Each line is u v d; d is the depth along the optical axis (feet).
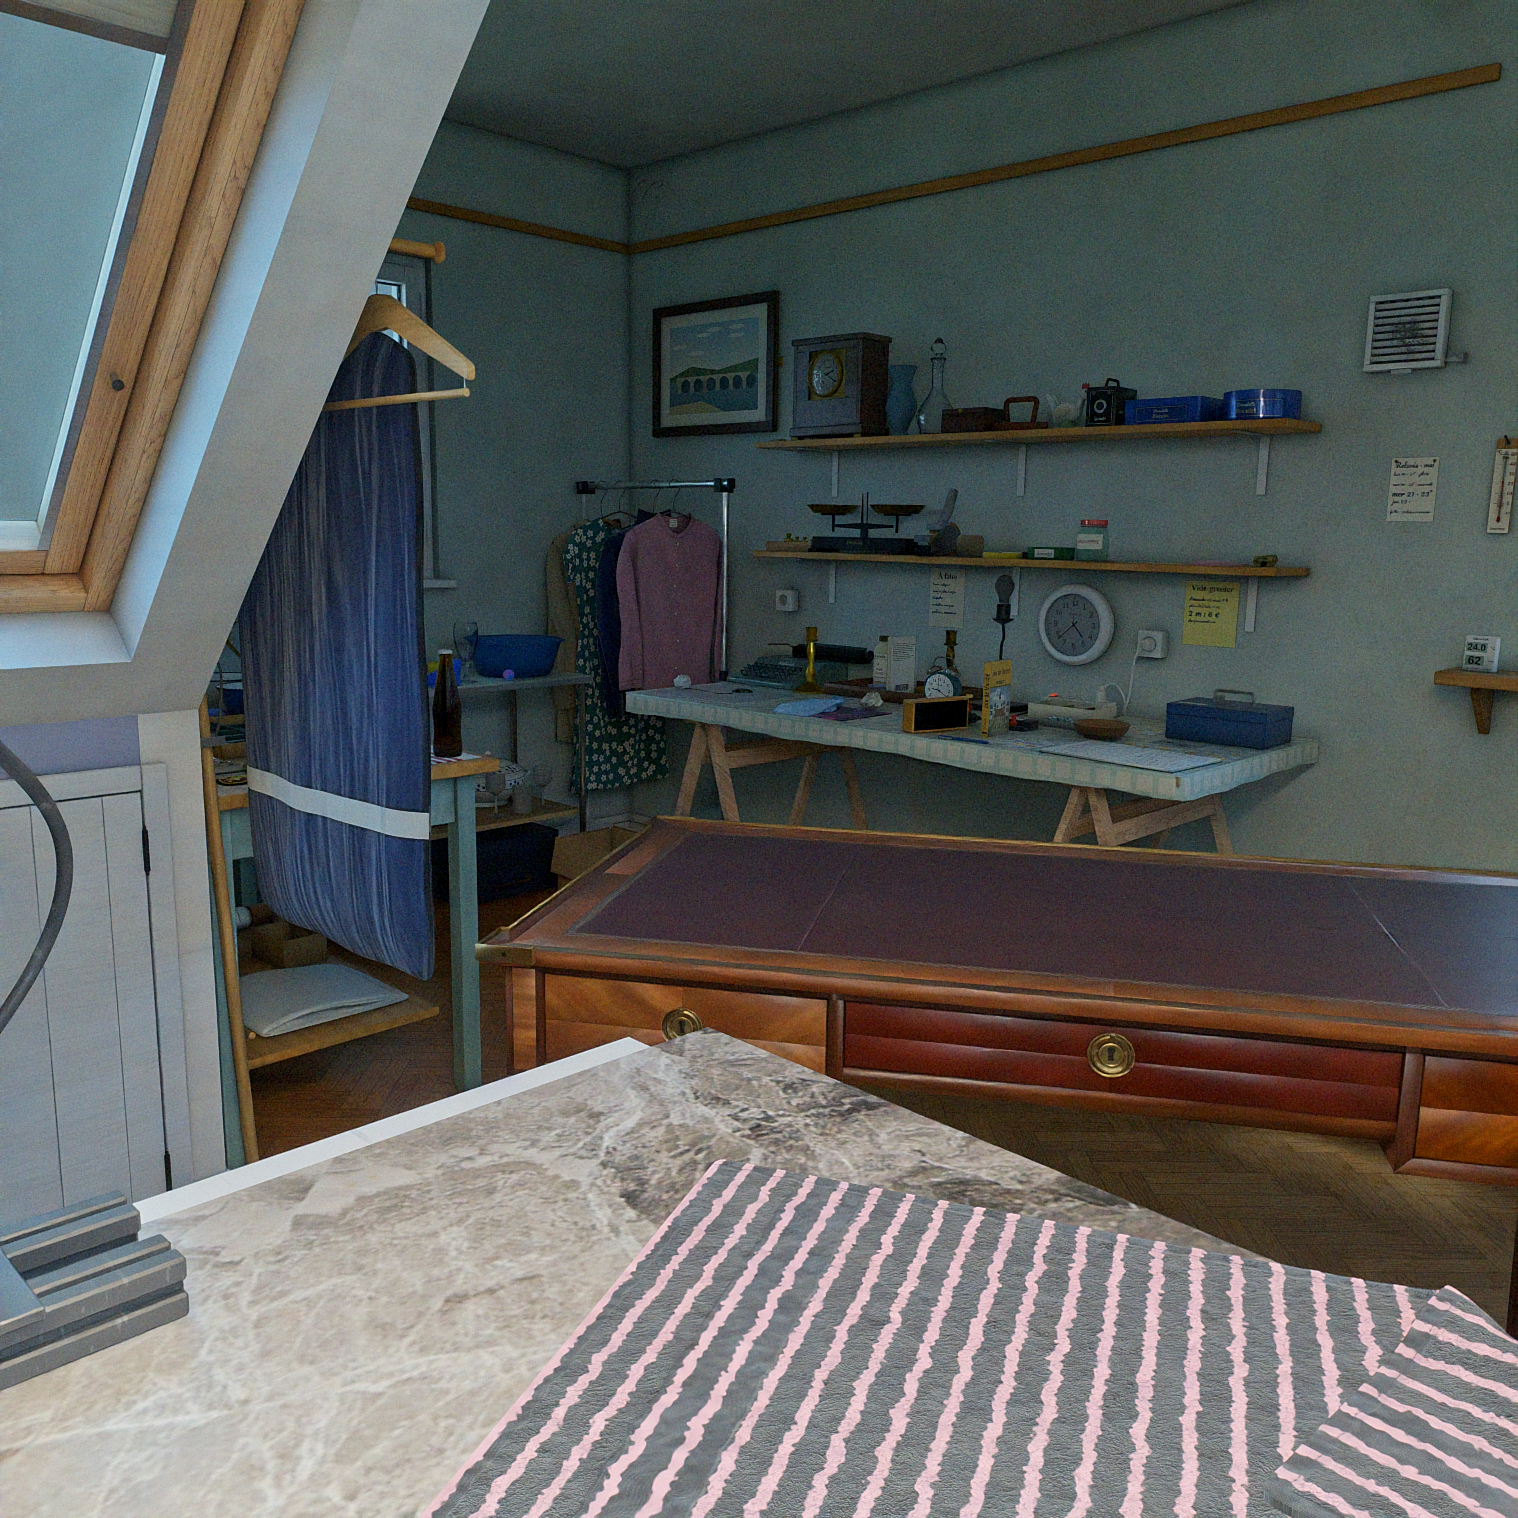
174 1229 2.215
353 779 6.523
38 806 1.906
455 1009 9.343
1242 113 10.619
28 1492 1.613
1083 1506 1.603
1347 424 10.332
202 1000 7.503
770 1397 1.793
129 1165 7.297
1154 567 10.874
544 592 15.661
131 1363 1.863
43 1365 1.829
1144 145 11.169
